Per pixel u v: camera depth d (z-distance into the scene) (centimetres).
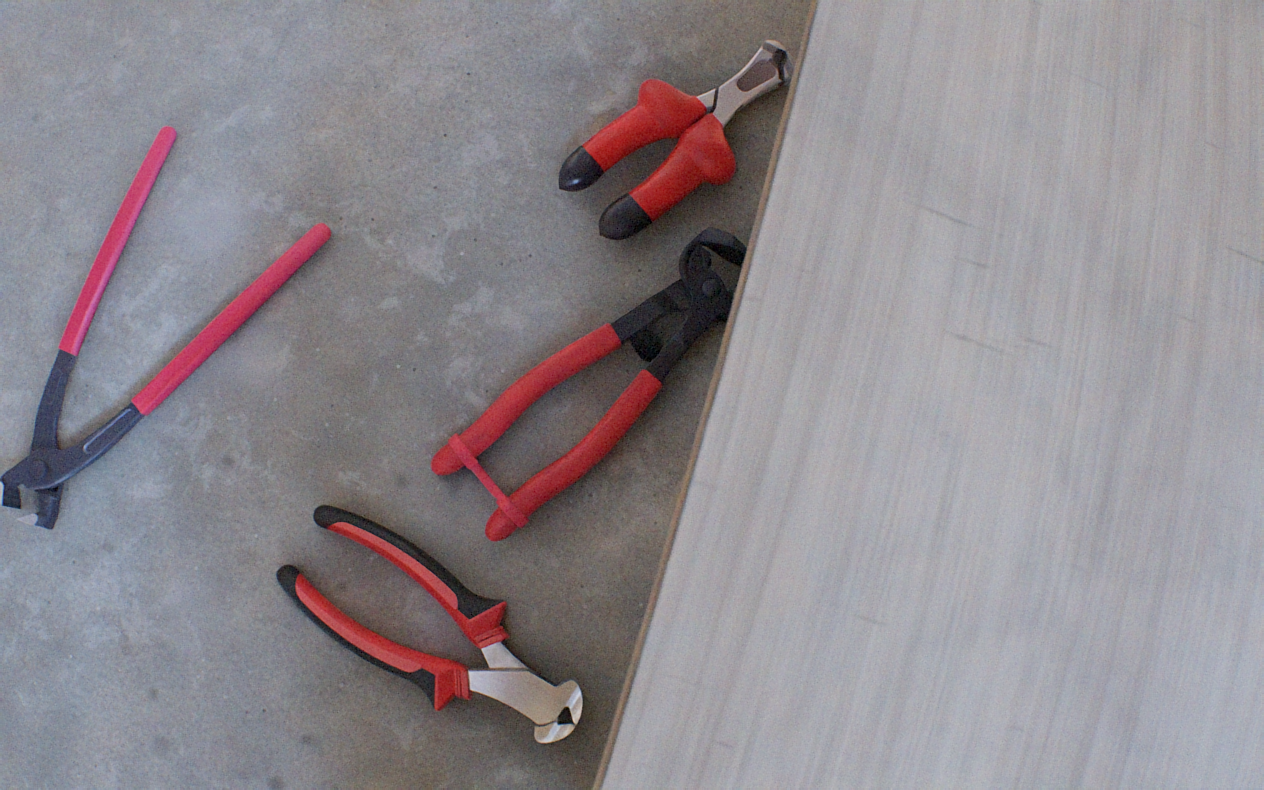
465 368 52.2
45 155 54.3
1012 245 30.9
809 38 32.1
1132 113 31.9
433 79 55.3
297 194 53.9
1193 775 27.7
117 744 48.1
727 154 52.1
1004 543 29.1
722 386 29.9
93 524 50.3
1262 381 30.2
